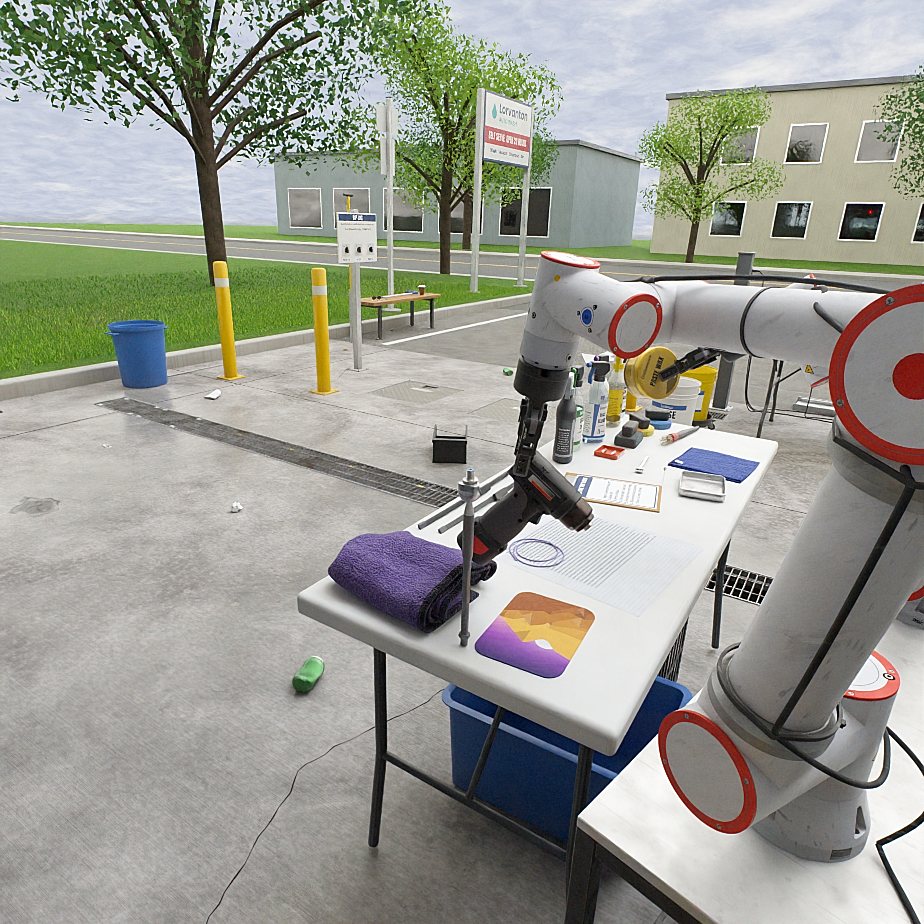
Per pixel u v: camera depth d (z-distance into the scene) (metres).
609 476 1.714
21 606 2.349
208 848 1.471
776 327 0.664
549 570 1.239
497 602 1.130
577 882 0.779
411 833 1.521
